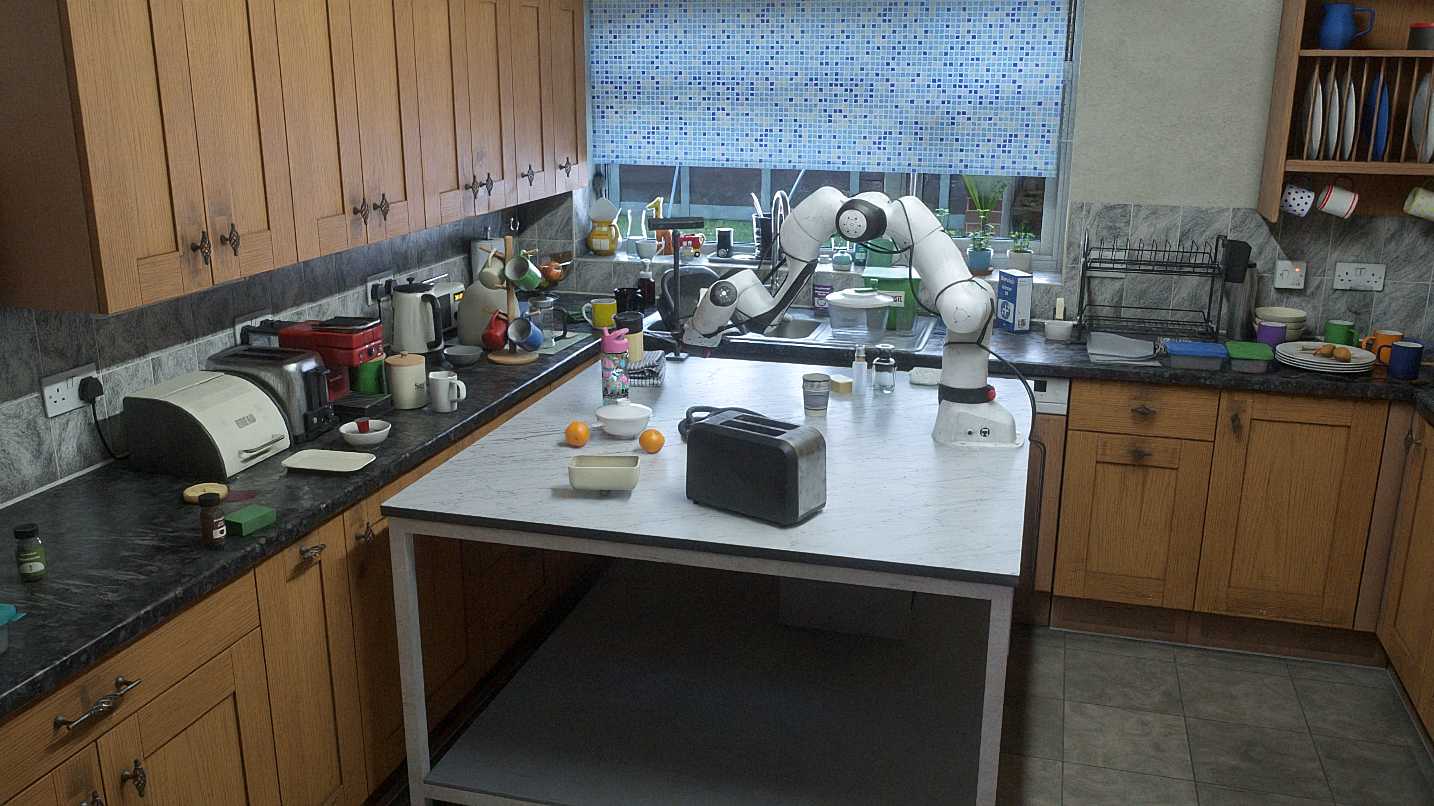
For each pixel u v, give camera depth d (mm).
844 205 2829
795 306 4388
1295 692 3522
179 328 2868
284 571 2373
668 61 4327
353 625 2634
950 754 2791
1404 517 3380
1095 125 3947
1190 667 3666
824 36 4154
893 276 3991
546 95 4060
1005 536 2357
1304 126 3686
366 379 3110
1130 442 3613
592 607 3528
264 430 2701
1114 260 3792
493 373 3448
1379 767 3148
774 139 4298
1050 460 3702
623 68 4379
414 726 2651
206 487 2486
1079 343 3831
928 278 2837
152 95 2324
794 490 2366
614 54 4375
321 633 2528
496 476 2680
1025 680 3586
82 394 2573
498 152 3767
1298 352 3602
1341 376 3459
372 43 3040
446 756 2774
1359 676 3614
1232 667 3666
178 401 2579
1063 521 3734
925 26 4055
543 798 2618
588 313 4162
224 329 3026
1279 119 3600
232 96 2547
